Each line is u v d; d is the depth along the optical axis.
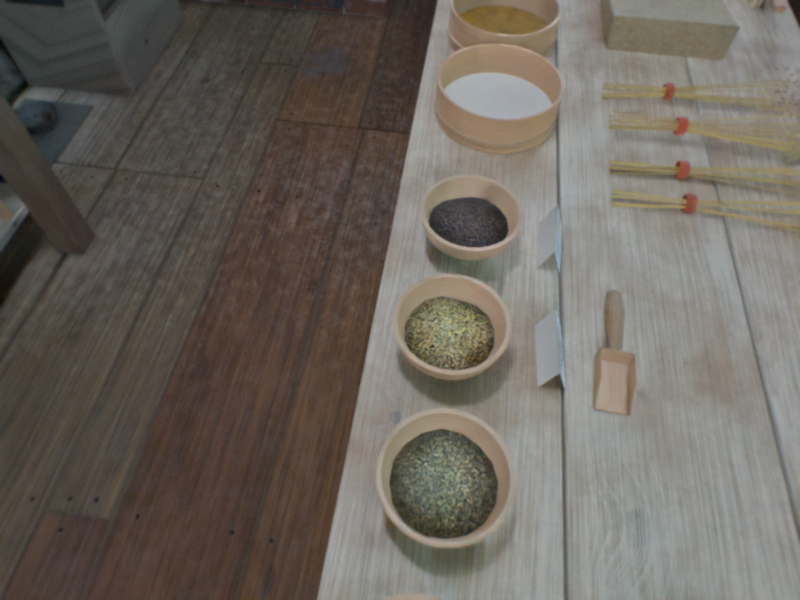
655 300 0.751
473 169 0.887
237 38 2.409
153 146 2.023
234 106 2.156
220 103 2.165
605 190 0.865
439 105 0.920
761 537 0.586
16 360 1.537
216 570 1.254
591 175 0.883
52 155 1.980
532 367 0.693
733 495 0.610
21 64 2.128
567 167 0.892
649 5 1.063
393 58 2.345
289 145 2.038
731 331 0.726
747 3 1.176
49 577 1.241
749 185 0.856
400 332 0.668
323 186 1.924
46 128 2.026
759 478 0.620
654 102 0.987
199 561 1.263
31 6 1.924
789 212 0.811
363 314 1.637
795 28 1.126
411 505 0.563
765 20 1.141
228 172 1.956
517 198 0.853
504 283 0.764
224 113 2.132
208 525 1.306
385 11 2.486
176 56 2.331
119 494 1.345
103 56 2.048
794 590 0.558
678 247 0.803
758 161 0.906
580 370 0.691
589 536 0.584
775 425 0.657
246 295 1.668
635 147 0.921
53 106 2.080
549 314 0.700
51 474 1.366
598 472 0.621
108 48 2.017
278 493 1.349
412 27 2.475
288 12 2.530
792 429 0.653
